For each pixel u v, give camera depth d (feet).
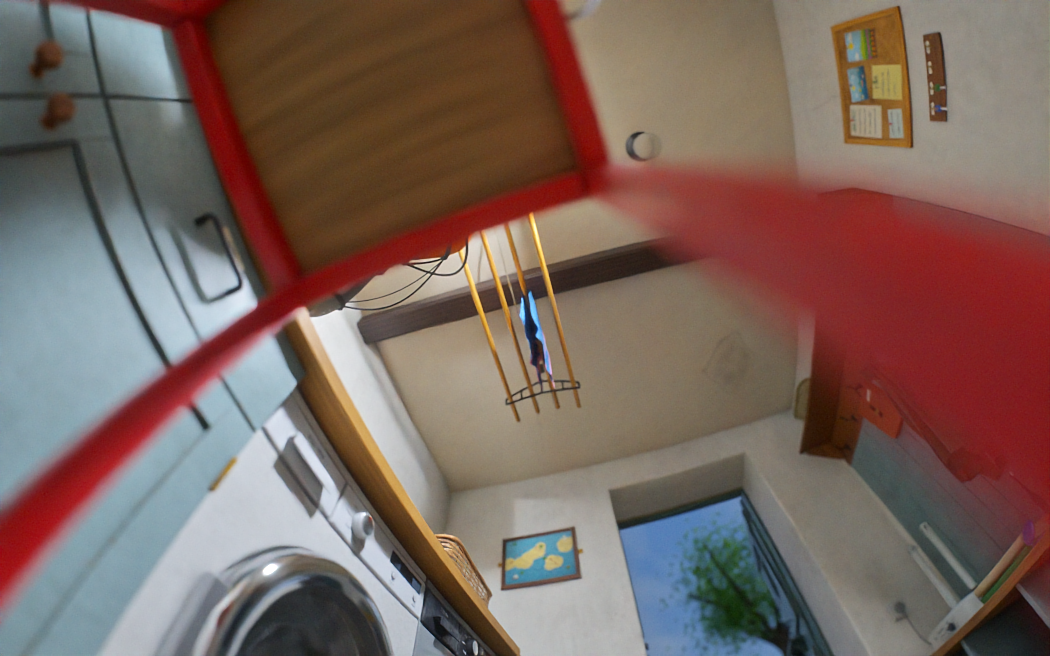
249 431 1.501
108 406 0.871
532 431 7.923
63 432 0.690
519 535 7.165
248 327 0.938
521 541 6.970
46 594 0.479
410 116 1.084
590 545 6.581
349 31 0.950
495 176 1.180
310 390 2.108
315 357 2.020
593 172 0.937
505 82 1.057
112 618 0.629
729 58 5.062
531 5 0.887
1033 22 1.319
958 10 1.971
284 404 1.895
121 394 0.931
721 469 7.648
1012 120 1.947
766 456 7.157
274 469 1.695
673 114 5.472
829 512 5.549
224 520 1.292
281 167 1.115
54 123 0.663
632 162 0.849
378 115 1.075
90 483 0.412
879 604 3.875
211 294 1.435
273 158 1.099
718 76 5.196
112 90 0.899
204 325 1.368
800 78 4.847
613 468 8.162
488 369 7.264
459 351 7.083
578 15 1.000
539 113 1.102
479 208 1.132
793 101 5.247
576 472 8.344
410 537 2.690
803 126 5.252
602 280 6.219
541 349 6.249
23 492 0.292
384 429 6.464
